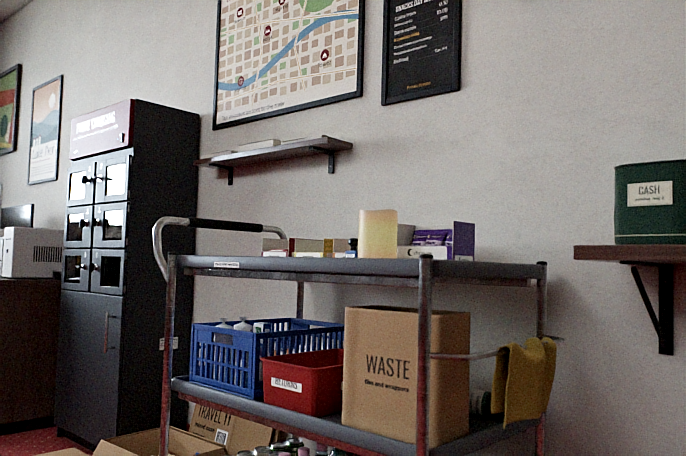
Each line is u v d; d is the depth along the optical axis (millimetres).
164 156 2575
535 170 1602
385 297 1927
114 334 2448
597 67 1505
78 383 2649
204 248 2642
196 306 2658
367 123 2026
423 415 1083
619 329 1432
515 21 1669
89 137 2725
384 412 1235
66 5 3882
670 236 1237
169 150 2594
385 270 1193
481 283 1547
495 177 1683
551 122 1579
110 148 2574
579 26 1543
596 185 1489
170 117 2600
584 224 1504
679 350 1342
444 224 1630
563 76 1565
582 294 1497
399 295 1889
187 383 1649
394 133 1942
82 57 3661
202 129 2710
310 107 2211
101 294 2557
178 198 2623
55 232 3047
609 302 1451
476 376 1686
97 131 2670
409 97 1892
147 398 2497
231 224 1978
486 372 1665
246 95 2489
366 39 2052
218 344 1643
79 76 3674
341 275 1296
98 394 2512
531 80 1626
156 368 2531
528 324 1589
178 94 2870
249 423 2252
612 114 1473
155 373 2527
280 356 1554
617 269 1443
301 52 2269
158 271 2545
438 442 1153
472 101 1749
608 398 1439
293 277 1401
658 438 1360
